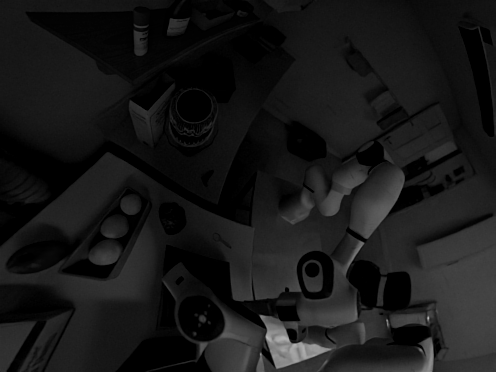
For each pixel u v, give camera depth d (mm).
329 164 2686
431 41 1632
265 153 1676
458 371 620
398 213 2869
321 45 1519
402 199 4675
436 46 1601
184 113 255
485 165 2350
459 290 1658
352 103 2208
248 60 885
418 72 2001
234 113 678
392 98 2030
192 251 221
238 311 114
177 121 226
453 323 1379
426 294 1870
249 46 869
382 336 1388
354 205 406
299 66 1639
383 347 163
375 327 1446
